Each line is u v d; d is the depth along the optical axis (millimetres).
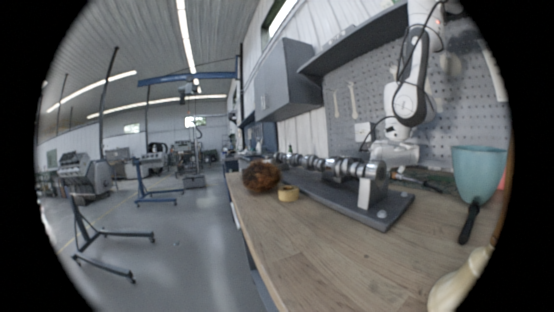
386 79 518
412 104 204
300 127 1425
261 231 223
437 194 196
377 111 612
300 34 1169
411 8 111
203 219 1841
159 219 1653
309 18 952
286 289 103
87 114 4057
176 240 1247
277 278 120
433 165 354
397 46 395
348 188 346
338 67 799
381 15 276
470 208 71
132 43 2025
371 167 232
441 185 225
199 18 2309
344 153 873
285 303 85
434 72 274
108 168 764
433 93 311
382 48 476
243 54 3778
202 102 9548
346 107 810
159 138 8429
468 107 176
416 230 131
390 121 341
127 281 423
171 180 4317
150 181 4071
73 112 2618
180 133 9057
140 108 7377
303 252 162
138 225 1340
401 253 106
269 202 350
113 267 391
